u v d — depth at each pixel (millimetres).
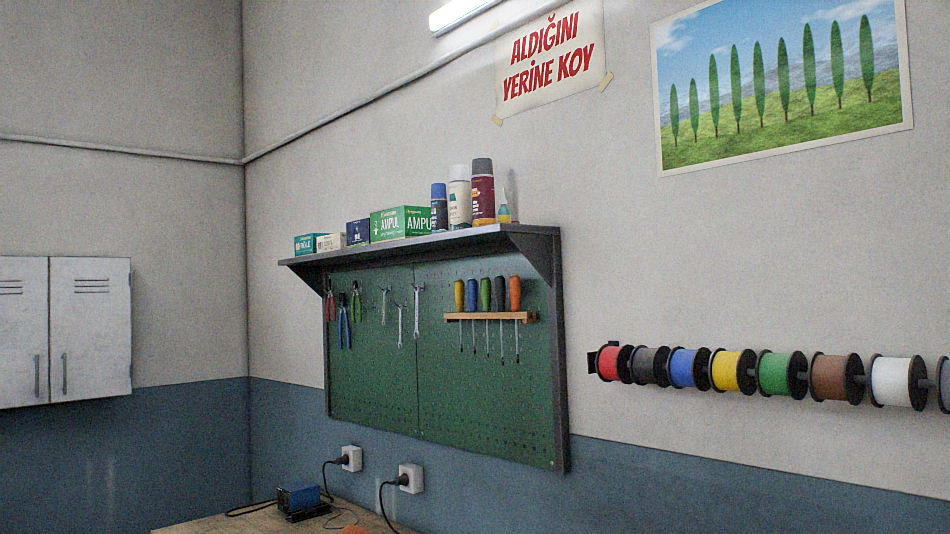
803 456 1210
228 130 3327
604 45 1569
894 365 1009
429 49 2123
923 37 1065
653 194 1463
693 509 1384
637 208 1496
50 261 2582
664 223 1441
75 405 2811
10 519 2637
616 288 1541
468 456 1963
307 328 2804
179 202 3147
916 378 997
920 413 1067
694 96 1382
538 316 1711
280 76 3029
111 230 2945
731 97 1318
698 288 1376
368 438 2411
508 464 1827
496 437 1836
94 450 2847
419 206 1963
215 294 3233
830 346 1174
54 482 2744
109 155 2958
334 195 2620
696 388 1379
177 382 3090
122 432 2924
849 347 1150
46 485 2724
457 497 2003
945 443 1041
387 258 2256
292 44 2929
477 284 1902
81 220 2869
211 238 3237
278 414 3035
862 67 1133
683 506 1402
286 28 2979
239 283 3316
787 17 1233
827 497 1177
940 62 1047
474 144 1945
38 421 2720
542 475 1725
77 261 2643
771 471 1256
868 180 1127
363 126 2445
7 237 2689
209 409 3180
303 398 2832
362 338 2408
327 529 2200
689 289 1393
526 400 1744
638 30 1495
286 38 2979
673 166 1421
